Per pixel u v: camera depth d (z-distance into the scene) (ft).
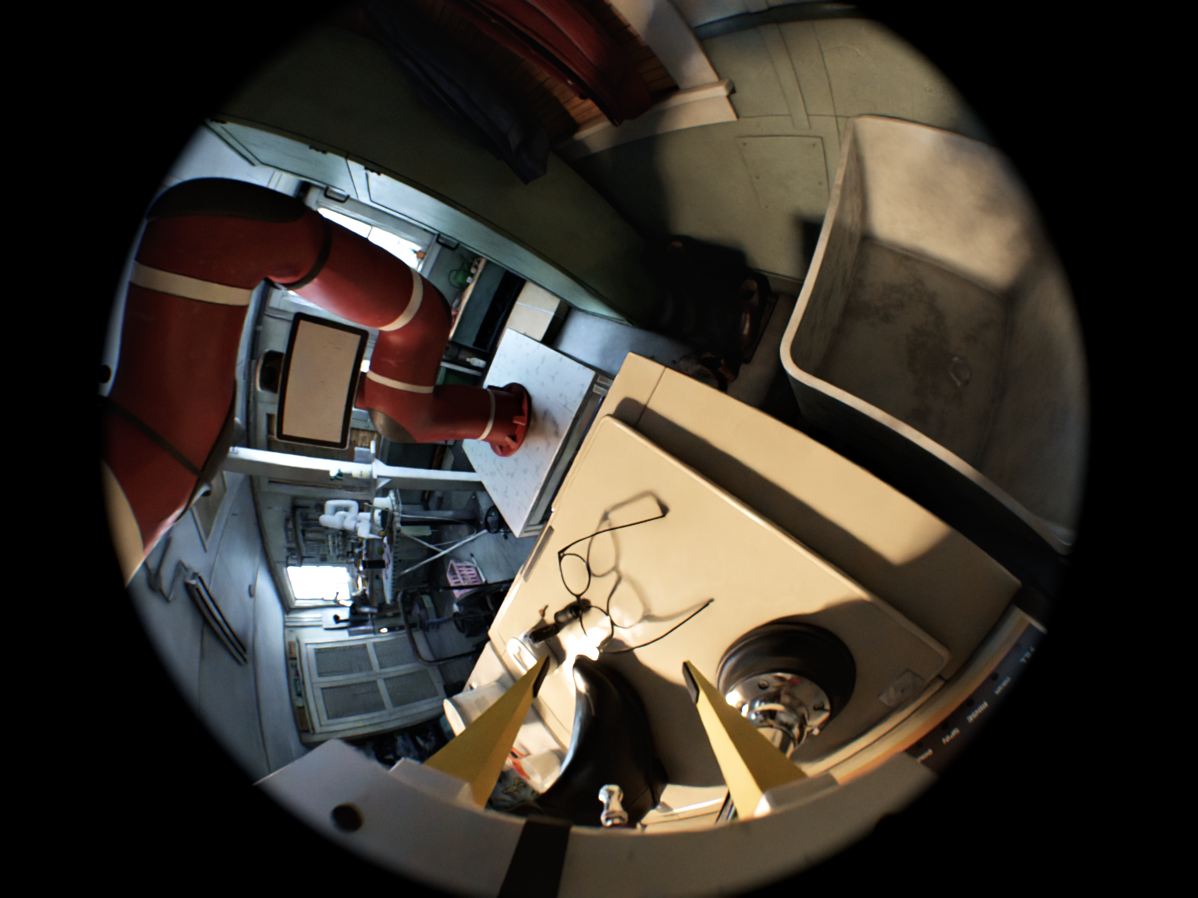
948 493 0.651
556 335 6.541
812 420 1.477
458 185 1.958
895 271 1.155
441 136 1.552
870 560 0.516
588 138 2.019
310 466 3.223
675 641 0.800
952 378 0.890
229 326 0.261
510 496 2.256
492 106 1.254
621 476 1.079
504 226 2.492
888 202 0.868
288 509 6.294
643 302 4.384
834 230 0.791
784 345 0.888
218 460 0.292
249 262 0.246
